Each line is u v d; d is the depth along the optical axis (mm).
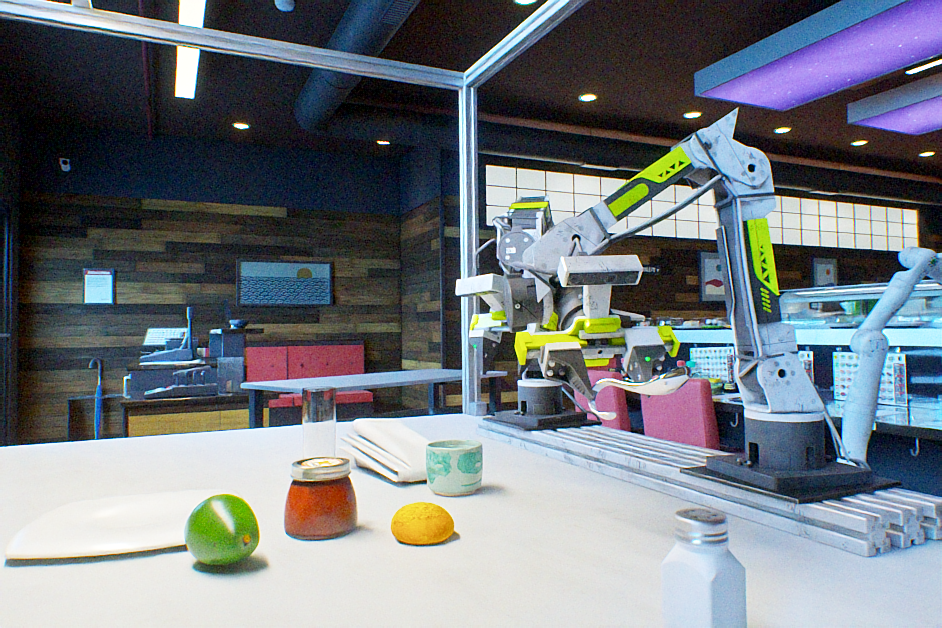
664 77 5075
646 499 921
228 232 6587
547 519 830
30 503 943
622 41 4429
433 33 4273
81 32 4195
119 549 700
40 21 1475
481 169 6424
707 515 503
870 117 5185
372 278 7203
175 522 776
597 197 6986
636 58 4711
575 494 954
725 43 4481
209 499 686
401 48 4494
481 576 641
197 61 4249
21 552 686
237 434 1560
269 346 6639
